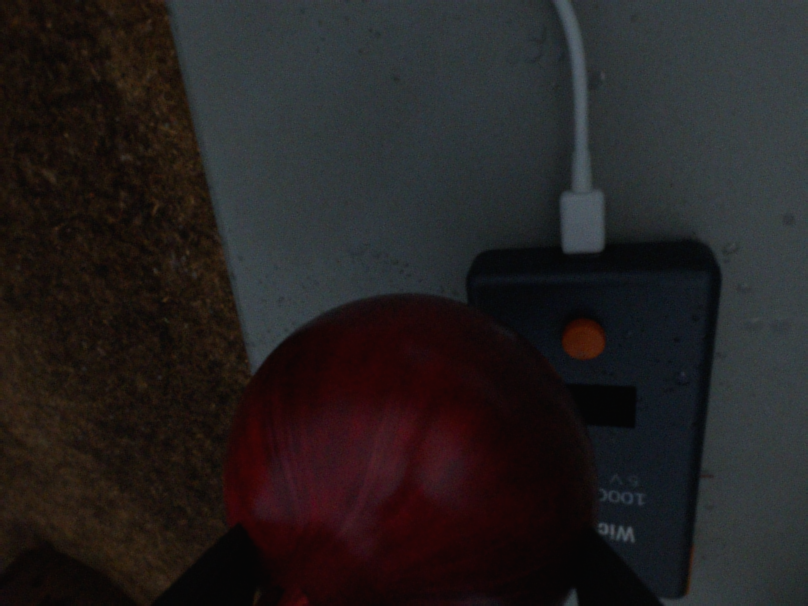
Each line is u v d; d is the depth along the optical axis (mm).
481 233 176
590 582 86
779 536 198
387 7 151
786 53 128
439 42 151
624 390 161
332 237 195
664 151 147
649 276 142
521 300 157
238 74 175
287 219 198
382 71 160
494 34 146
